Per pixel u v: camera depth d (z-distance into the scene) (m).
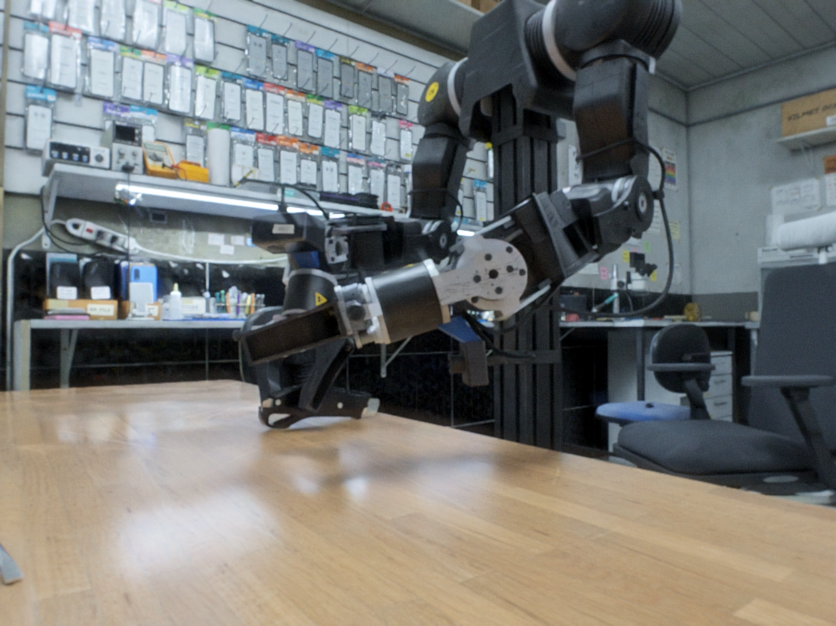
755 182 4.005
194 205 1.922
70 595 0.219
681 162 4.323
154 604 0.214
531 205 0.488
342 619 0.204
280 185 1.895
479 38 0.742
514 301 0.443
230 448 0.497
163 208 1.965
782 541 0.272
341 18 2.430
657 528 0.294
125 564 0.250
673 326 2.389
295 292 0.631
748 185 4.042
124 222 1.901
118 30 1.866
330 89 2.372
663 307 4.084
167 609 0.210
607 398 3.619
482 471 0.416
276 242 0.595
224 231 2.115
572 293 3.413
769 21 3.390
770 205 3.926
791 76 3.818
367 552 0.266
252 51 2.146
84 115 1.813
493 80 0.717
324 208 1.990
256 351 0.427
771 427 1.940
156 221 1.959
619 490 0.364
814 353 1.804
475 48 0.749
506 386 0.729
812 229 1.864
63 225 1.788
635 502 0.338
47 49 1.741
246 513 0.322
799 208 3.780
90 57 1.815
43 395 0.885
